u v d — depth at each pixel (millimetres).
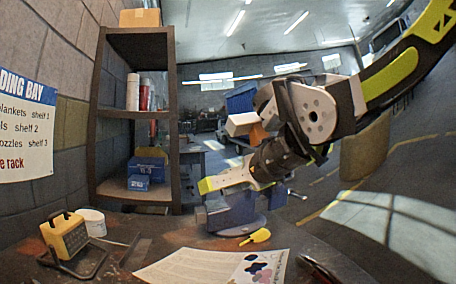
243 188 170
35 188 233
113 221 317
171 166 577
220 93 11438
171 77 803
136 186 585
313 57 12367
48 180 306
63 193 333
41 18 481
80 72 693
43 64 462
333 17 8238
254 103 220
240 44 10667
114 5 1241
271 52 12689
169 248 173
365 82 77
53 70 509
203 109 10877
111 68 1094
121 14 1093
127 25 1049
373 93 66
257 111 210
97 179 602
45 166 323
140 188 580
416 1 4964
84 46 756
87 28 801
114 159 881
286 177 141
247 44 10830
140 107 936
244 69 12308
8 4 343
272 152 157
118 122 1091
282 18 8216
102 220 253
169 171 896
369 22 8359
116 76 1178
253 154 202
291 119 129
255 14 7493
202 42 9591
